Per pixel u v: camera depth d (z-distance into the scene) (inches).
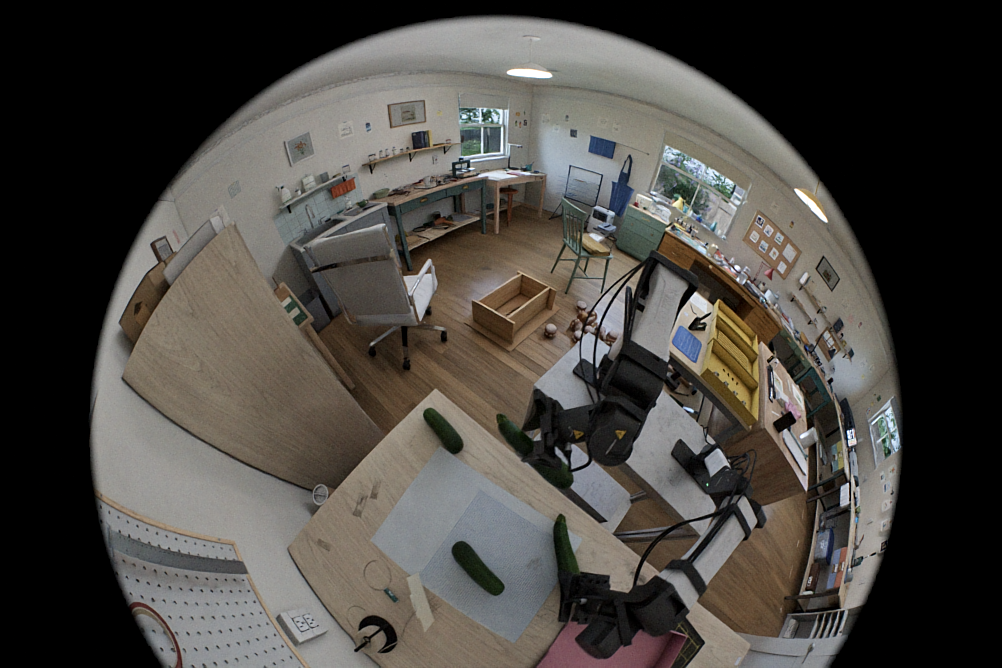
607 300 87.32
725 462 16.20
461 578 20.01
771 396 34.15
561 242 106.87
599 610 12.92
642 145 54.80
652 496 24.99
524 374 71.21
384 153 53.34
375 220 64.37
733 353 41.58
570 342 76.78
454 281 89.18
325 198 53.20
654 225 82.05
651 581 11.21
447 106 45.32
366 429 42.47
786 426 28.13
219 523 11.99
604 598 12.99
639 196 79.18
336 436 36.67
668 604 9.15
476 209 109.19
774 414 32.59
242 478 20.11
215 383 14.36
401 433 25.40
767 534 49.40
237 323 13.86
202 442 14.91
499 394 68.43
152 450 5.97
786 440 29.60
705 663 13.79
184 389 10.68
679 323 44.58
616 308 85.60
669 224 80.56
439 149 66.83
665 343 11.67
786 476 30.16
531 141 87.32
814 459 60.04
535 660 16.74
